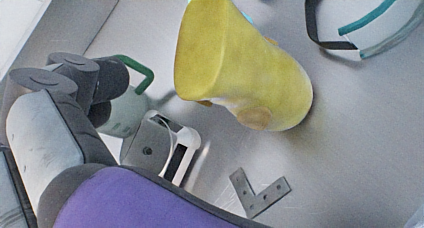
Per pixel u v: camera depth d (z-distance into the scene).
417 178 0.457
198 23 0.436
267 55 0.461
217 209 0.117
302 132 0.542
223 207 0.576
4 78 0.770
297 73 0.502
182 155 0.606
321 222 0.500
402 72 0.493
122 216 0.109
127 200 0.112
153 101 0.697
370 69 0.514
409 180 0.460
